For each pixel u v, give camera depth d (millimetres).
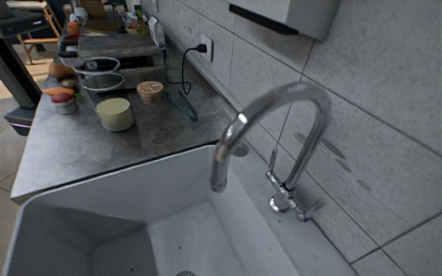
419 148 260
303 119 430
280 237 442
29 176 502
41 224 480
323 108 275
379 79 280
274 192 530
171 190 686
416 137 260
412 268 308
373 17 267
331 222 436
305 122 427
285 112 476
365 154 327
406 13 237
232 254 685
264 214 481
